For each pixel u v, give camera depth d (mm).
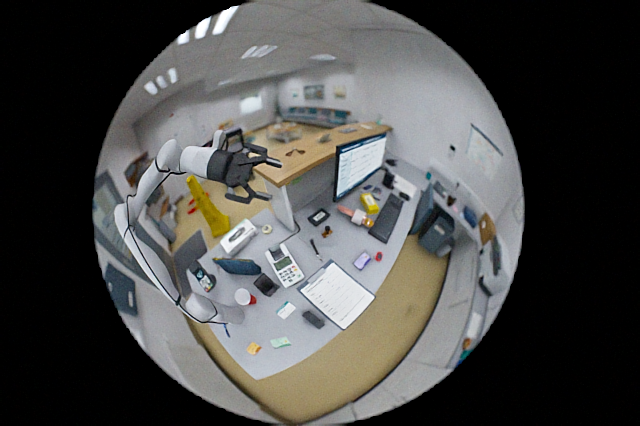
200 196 1269
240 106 4014
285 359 311
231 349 302
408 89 691
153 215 1195
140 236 614
